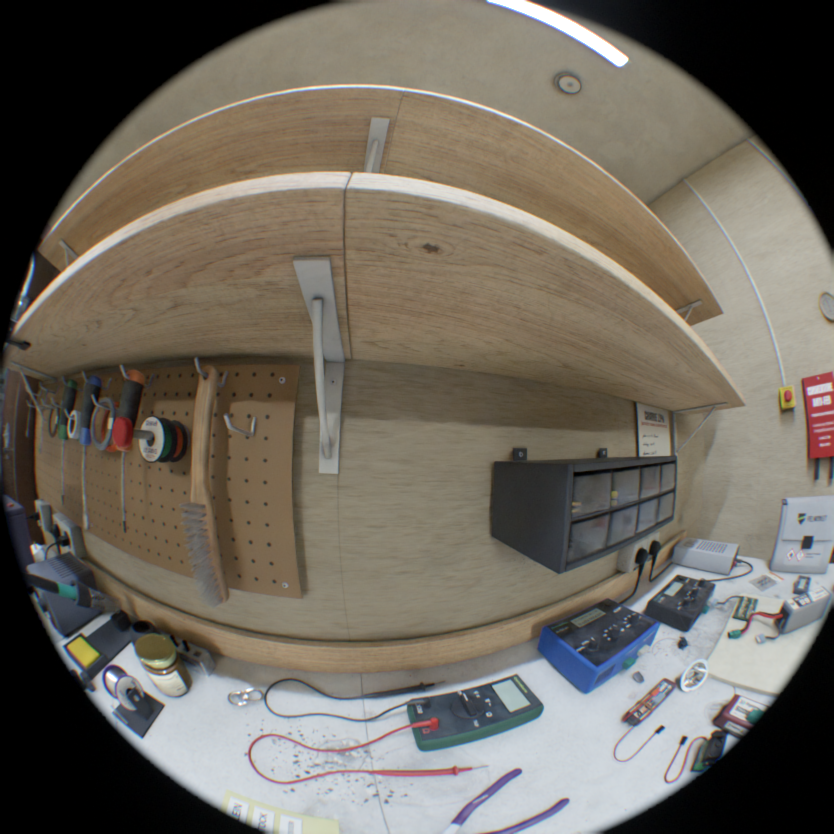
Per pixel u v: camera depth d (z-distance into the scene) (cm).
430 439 33.3
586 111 29.0
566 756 7.3
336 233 10.3
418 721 14.5
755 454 39.0
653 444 47.3
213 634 18.9
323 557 28.1
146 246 5.3
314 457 29.2
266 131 11.8
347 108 12.3
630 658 17.9
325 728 12.8
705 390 30.0
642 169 45.8
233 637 20.0
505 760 9.1
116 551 15.5
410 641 27.9
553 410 39.4
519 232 10.2
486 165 23.4
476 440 35.1
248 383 24.5
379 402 32.0
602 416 43.1
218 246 8.6
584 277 12.9
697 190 32.3
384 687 22.2
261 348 24.3
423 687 22.0
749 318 35.8
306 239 10.4
